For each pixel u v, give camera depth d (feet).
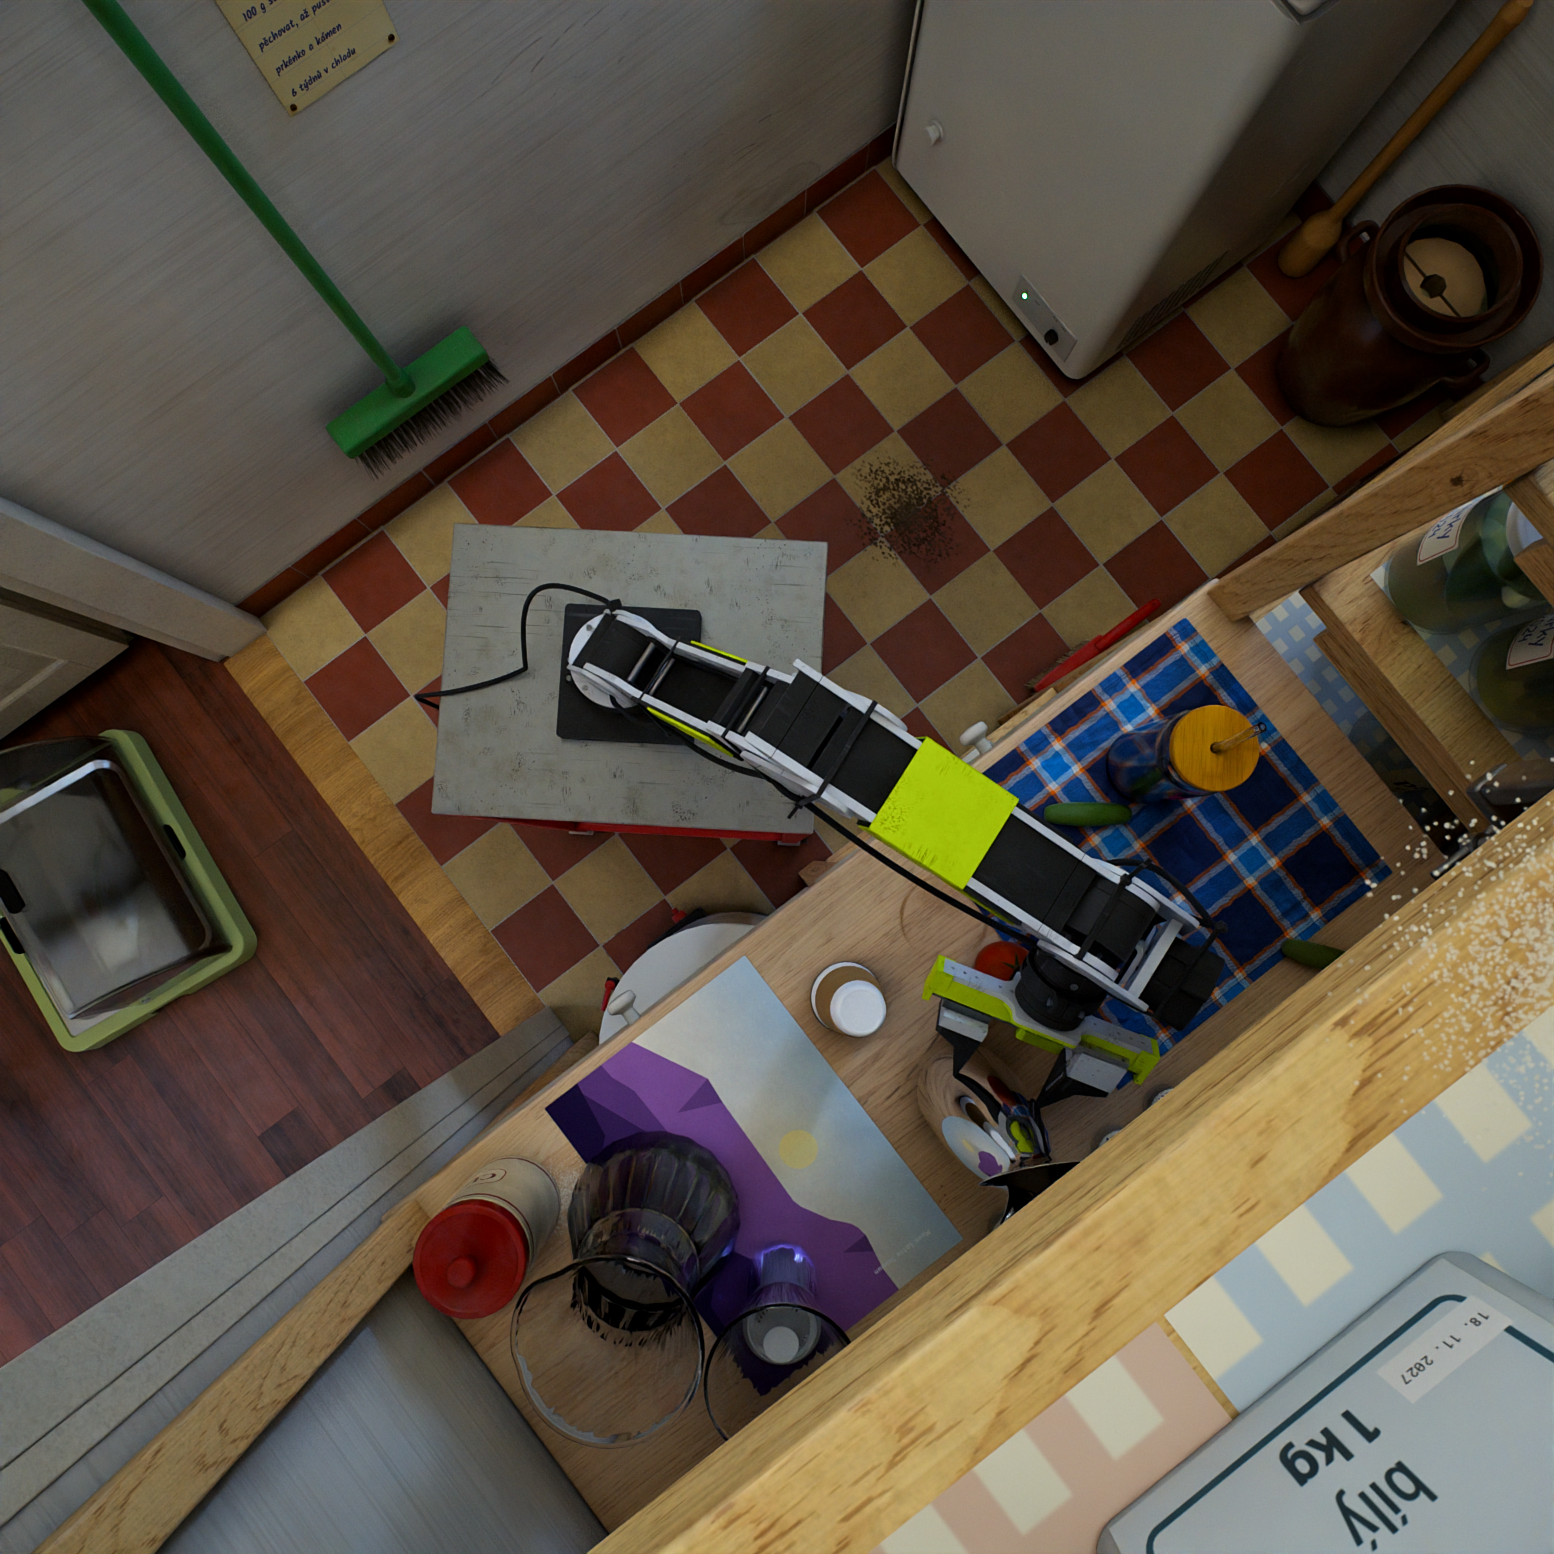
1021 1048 2.878
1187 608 2.958
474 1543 2.334
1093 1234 0.604
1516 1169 0.605
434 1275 2.430
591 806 3.189
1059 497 5.858
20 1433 1.611
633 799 3.191
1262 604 2.757
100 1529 1.497
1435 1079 0.610
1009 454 5.873
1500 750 2.604
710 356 5.905
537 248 4.678
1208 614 2.957
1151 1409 0.596
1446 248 5.036
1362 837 2.914
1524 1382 0.492
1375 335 5.041
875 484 5.860
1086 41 4.082
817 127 5.305
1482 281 5.026
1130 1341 0.600
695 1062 2.871
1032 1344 0.600
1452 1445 0.488
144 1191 5.602
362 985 5.675
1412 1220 0.603
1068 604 5.818
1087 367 5.653
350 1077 5.643
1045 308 5.509
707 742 2.332
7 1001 5.665
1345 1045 0.611
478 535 3.242
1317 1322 0.599
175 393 4.014
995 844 1.964
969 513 5.851
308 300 4.049
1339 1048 0.611
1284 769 2.926
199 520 4.764
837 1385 0.626
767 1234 2.841
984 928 2.897
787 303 5.927
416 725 5.767
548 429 5.876
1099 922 1.978
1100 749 2.927
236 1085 5.639
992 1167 2.172
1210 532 5.847
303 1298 2.319
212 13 2.920
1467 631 2.622
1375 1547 0.470
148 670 5.784
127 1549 1.512
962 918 2.901
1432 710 2.610
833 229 5.956
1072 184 4.693
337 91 3.369
